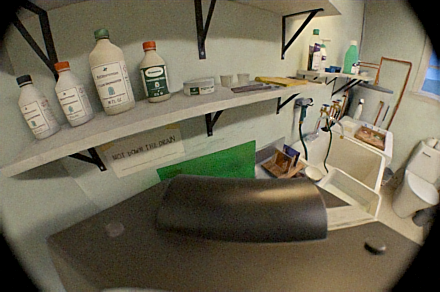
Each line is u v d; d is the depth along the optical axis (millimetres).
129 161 395
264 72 510
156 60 248
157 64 251
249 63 459
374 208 301
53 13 143
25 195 135
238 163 420
